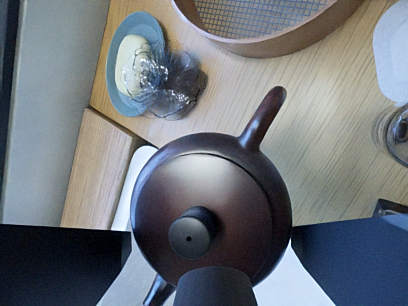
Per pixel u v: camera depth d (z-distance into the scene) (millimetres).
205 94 275
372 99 200
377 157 203
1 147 332
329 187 224
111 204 366
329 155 221
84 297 81
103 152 360
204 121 280
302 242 104
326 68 213
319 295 464
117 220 379
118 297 477
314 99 221
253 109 250
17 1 274
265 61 238
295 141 234
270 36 181
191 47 277
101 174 368
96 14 320
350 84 206
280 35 178
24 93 295
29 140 327
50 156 364
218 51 261
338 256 81
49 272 67
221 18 255
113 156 350
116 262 101
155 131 318
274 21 229
